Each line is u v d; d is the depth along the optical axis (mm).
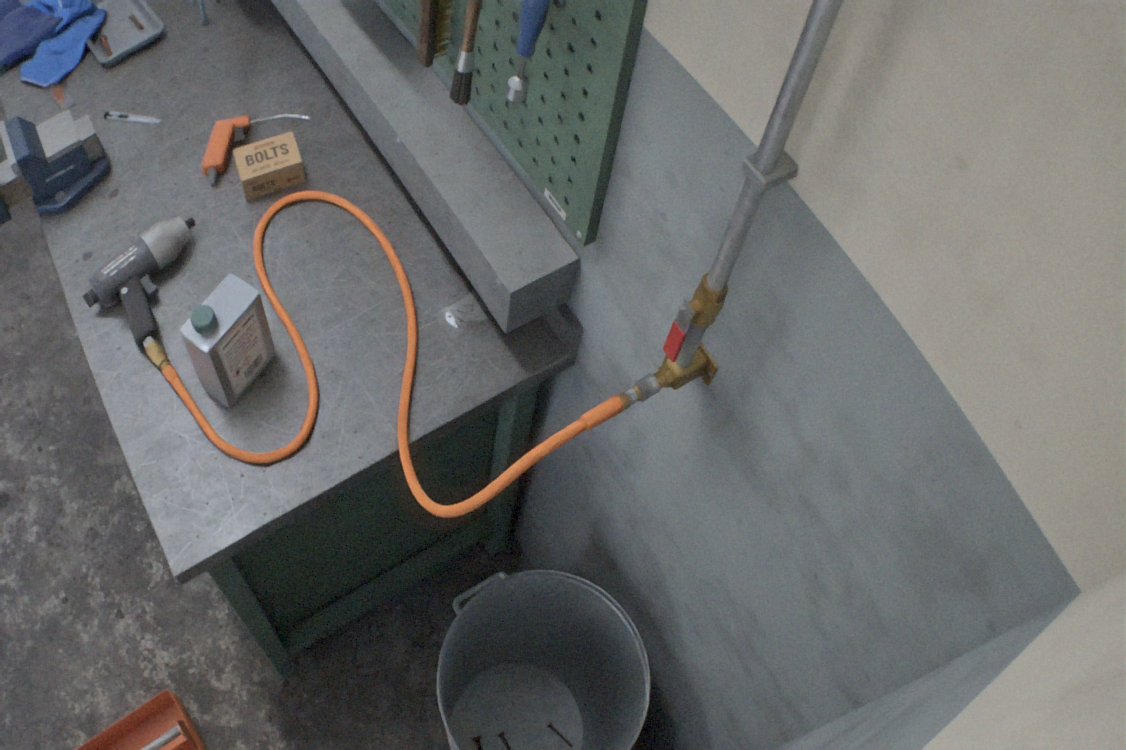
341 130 1567
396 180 1522
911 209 643
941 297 656
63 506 2271
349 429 1347
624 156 1014
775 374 941
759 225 846
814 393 888
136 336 1368
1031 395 605
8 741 2044
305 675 2118
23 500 2279
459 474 1775
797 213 782
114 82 1636
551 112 1076
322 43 1445
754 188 761
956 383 682
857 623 988
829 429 890
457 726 2070
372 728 2074
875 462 838
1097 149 470
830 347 829
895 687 959
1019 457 643
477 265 1287
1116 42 437
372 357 1392
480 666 2058
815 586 1047
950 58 536
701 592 1373
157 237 1401
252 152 1484
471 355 1393
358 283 1442
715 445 1136
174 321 1419
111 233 1489
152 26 1691
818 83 671
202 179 1529
